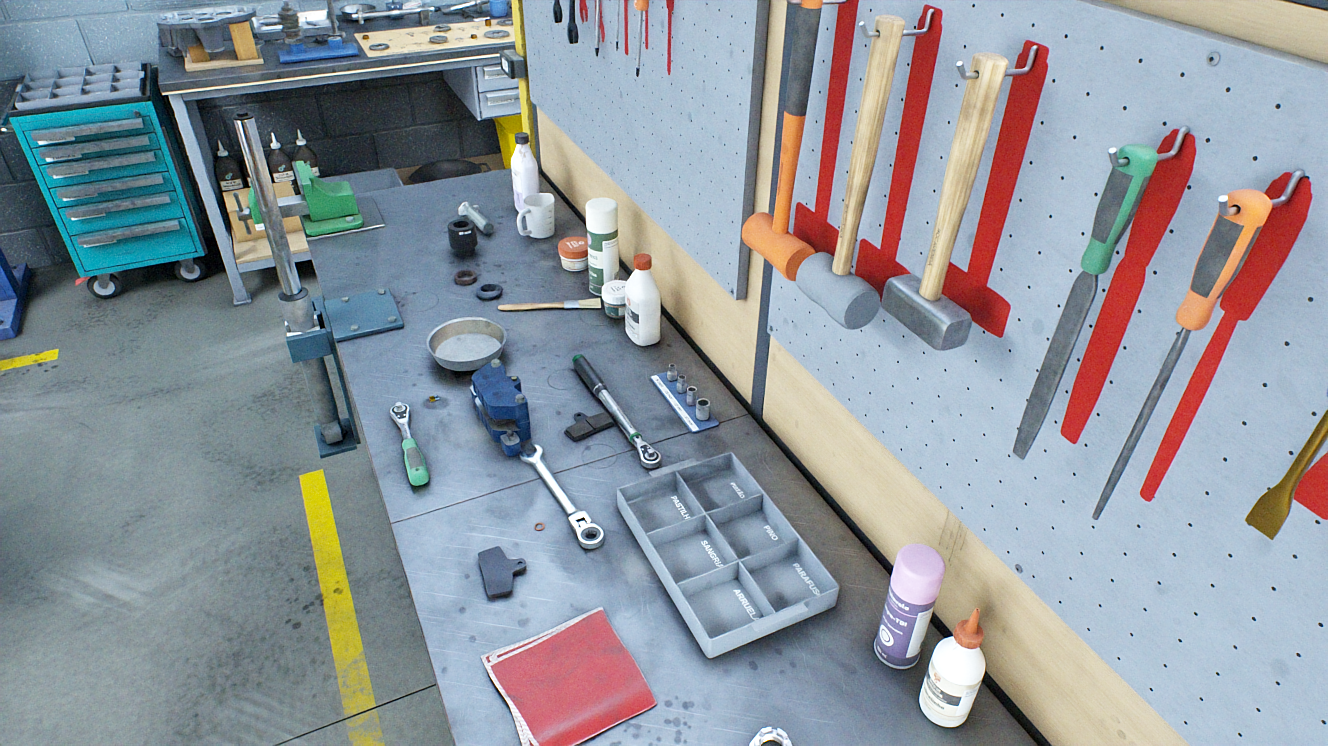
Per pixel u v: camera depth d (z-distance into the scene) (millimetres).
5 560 2348
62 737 1936
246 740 1937
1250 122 610
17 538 2413
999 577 1015
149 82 3204
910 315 878
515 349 1642
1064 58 735
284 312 1638
